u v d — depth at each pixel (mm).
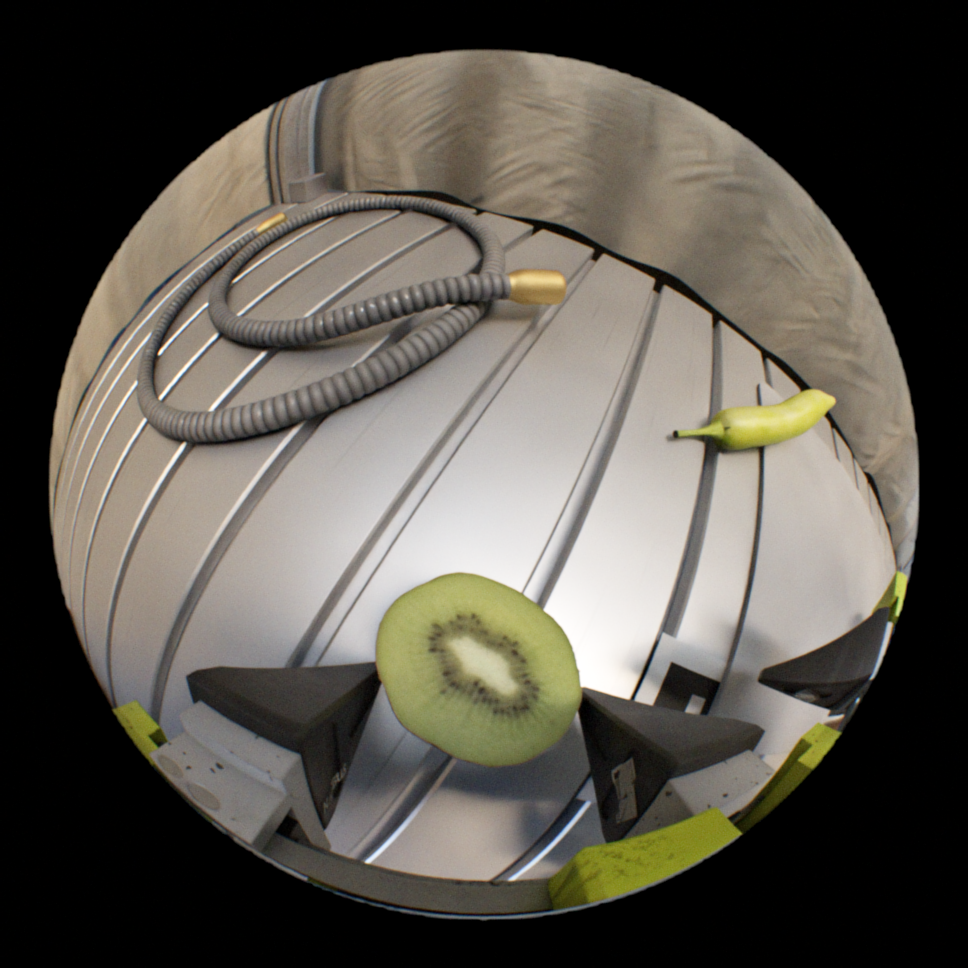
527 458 146
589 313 197
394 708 67
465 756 62
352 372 137
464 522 132
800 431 141
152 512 119
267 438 137
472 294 154
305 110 122
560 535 146
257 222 250
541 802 87
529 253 224
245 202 243
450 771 92
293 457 135
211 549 114
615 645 117
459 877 62
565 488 142
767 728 93
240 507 125
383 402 150
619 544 134
